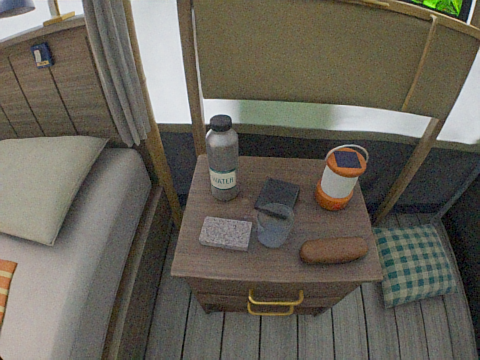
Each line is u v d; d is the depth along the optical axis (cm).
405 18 49.9
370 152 97.0
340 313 95.2
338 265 54.8
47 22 48.2
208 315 96.0
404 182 99.0
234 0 52.1
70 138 69.7
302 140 92.4
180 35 61.2
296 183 72.2
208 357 83.6
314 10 52.4
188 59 66.6
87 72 64.4
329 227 62.0
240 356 84.2
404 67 59.7
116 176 74.4
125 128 64.0
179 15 56.9
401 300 89.6
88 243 58.4
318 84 66.4
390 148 94.1
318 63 62.5
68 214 63.8
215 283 57.7
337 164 56.0
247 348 86.5
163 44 68.0
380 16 51.0
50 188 56.9
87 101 72.2
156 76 76.3
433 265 93.6
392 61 59.1
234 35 58.6
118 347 57.1
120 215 71.3
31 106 73.0
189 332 90.6
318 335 89.2
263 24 56.3
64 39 55.8
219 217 64.3
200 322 93.8
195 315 95.8
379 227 124.7
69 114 76.1
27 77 64.0
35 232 49.9
